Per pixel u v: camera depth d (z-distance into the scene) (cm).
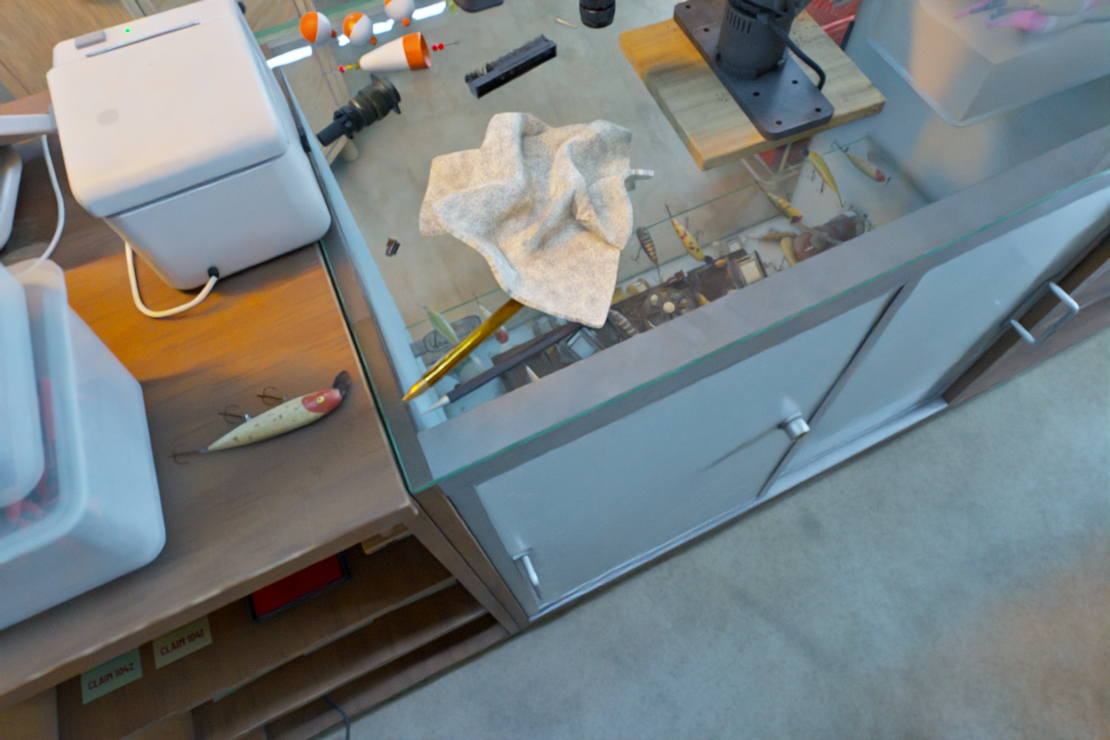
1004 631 124.2
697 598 129.4
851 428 118.4
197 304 55.7
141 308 55.1
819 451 122.3
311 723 111.3
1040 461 139.5
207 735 91.5
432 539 58.5
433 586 75.1
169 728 87.0
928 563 130.6
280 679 94.5
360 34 69.2
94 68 49.6
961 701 119.1
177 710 69.8
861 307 62.9
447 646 116.1
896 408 122.5
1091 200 73.7
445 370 50.6
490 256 51.6
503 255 55.5
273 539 45.9
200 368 52.7
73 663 43.1
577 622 128.2
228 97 48.4
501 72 66.0
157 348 53.8
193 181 47.8
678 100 62.6
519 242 55.5
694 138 60.1
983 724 117.3
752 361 61.3
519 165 55.1
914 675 121.4
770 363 64.1
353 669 94.8
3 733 63.2
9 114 68.2
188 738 90.0
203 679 71.1
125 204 46.9
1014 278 85.9
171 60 49.9
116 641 43.3
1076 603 126.1
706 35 65.4
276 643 72.5
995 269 78.7
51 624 43.8
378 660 95.2
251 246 54.8
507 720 120.7
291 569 46.7
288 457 48.7
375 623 97.6
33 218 61.2
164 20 53.6
